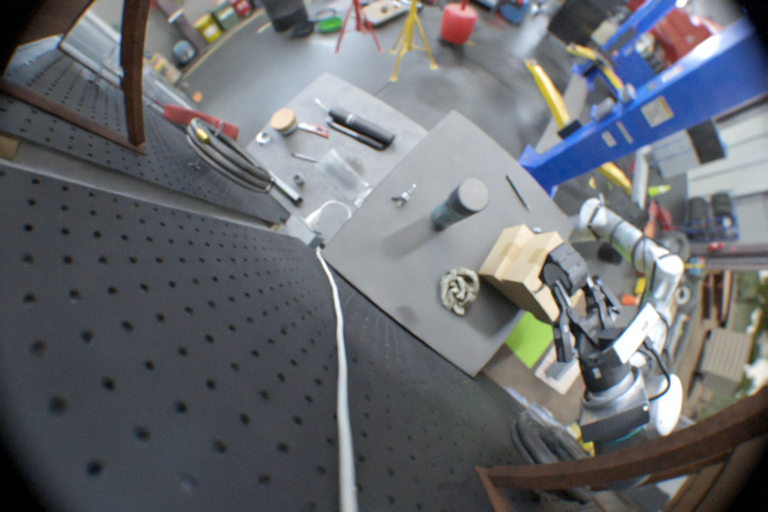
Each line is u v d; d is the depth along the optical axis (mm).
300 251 463
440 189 582
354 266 574
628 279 1685
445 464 128
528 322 781
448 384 363
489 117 1744
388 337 393
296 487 53
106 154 77
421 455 129
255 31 1819
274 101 1751
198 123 267
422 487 90
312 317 246
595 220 530
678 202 1746
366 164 807
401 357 340
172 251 121
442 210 453
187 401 54
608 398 123
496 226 578
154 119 244
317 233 648
